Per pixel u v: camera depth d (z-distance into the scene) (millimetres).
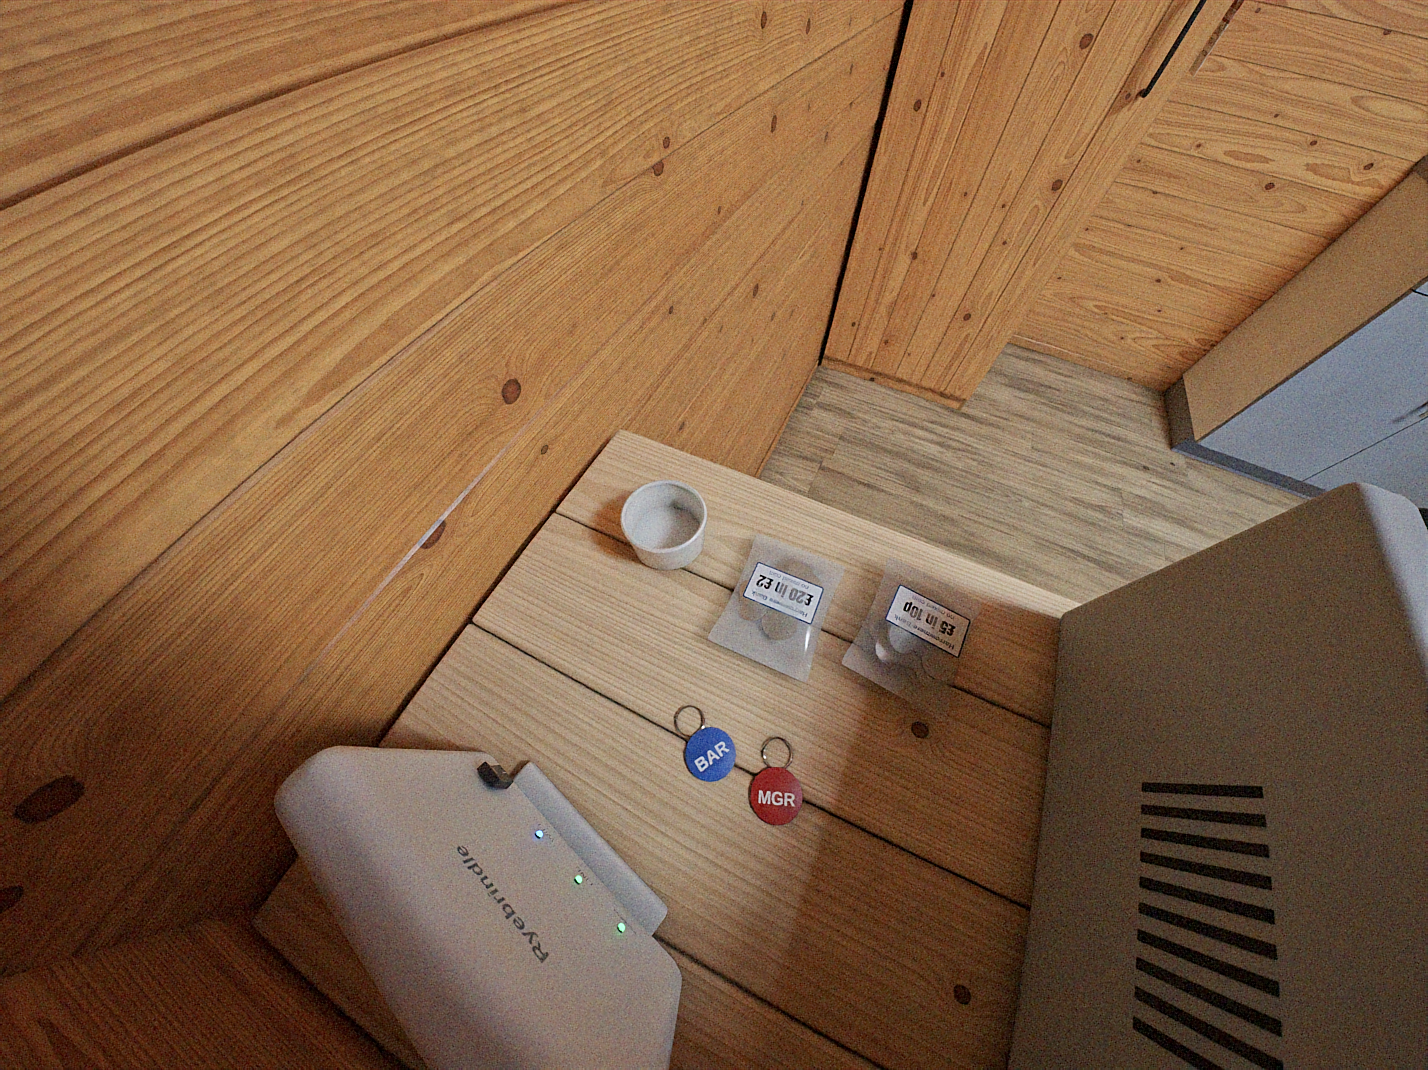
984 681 327
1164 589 250
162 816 200
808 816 283
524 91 232
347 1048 216
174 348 149
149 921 208
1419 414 1079
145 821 193
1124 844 208
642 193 365
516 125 237
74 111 107
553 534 392
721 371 743
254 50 135
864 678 329
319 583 239
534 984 139
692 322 562
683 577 371
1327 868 130
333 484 227
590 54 259
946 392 1605
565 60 246
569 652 338
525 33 217
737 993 237
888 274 1352
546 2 219
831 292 1445
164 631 178
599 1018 148
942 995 235
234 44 130
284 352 183
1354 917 119
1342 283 1098
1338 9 856
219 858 236
